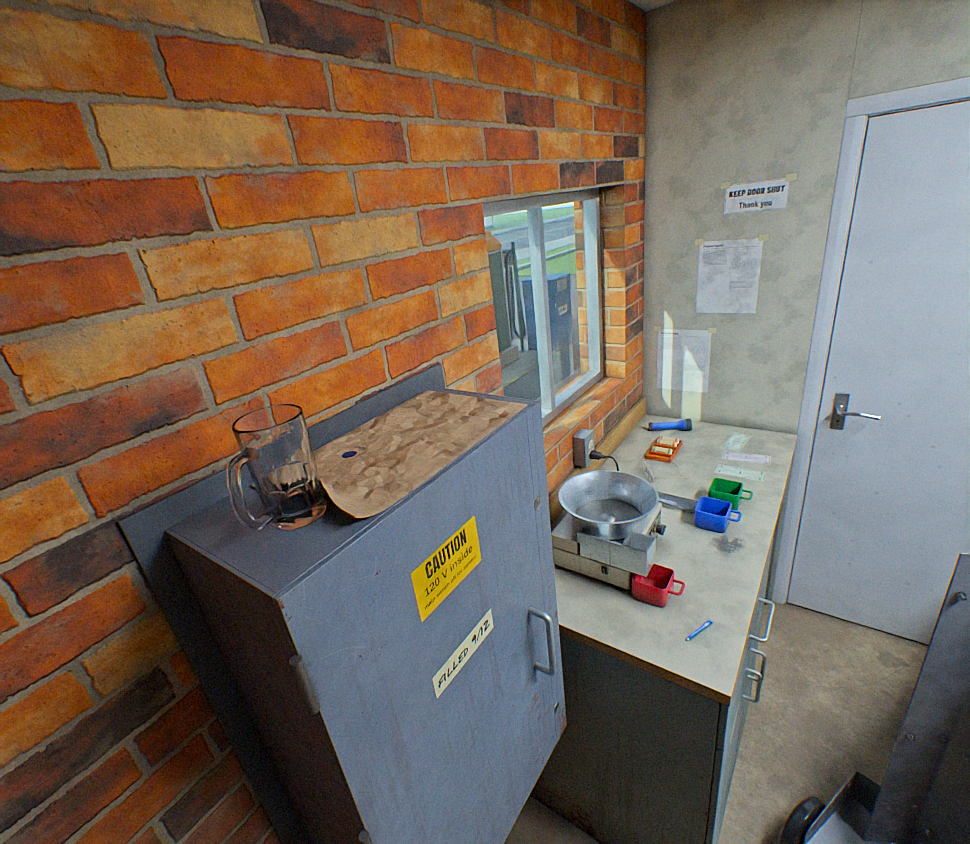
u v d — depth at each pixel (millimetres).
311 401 816
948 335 1587
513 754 1022
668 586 1223
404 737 707
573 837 1560
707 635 1145
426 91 925
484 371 1210
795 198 1661
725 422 2098
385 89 848
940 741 1170
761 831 1513
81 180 536
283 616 509
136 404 610
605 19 1460
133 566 633
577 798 1512
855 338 1732
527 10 1144
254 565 557
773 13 1513
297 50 712
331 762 627
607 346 2038
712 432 2038
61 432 553
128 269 583
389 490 670
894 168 1506
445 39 946
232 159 660
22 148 495
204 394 674
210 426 687
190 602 693
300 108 728
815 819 1388
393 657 662
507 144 1155
